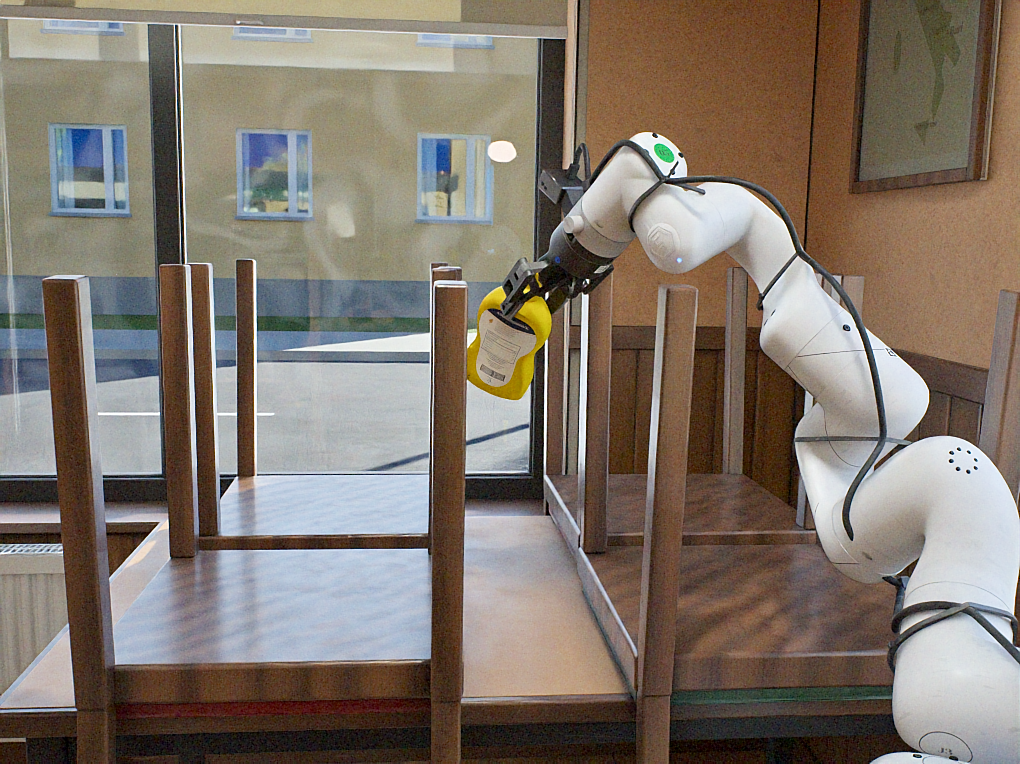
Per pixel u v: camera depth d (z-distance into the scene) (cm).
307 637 107.8
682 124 223.4
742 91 223.6
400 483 177.3
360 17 210.3
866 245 198.8
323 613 114.9
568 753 240.4
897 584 93.2
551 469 185.7
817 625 113.9
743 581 128.4
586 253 110.2
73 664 96.6
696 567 133.7
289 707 104.0
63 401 90.8
